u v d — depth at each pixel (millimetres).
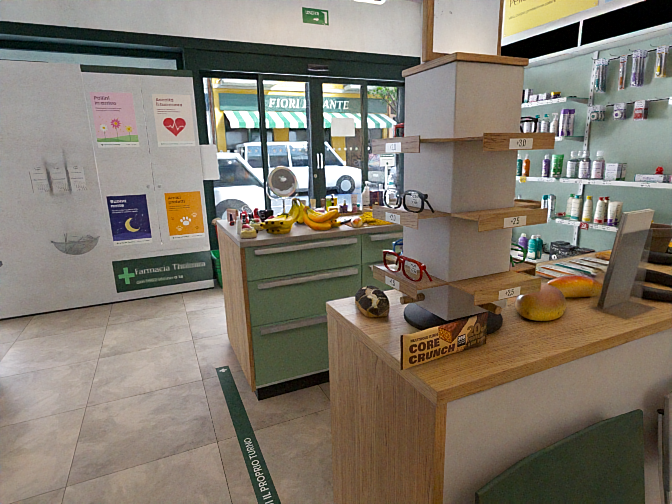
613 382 788
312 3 4270
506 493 626
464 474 658
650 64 2710
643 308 872
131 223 3666
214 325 3201
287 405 2151
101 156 3467
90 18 3523
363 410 836
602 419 799
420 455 652
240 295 2070
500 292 692
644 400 853
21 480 1691
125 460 1788
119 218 3618
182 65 4063
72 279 3564
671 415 814
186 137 3710
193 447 1857
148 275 3814
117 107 3442
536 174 3614
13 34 3326
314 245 2046
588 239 3248
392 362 699
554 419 731
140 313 3491
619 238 817
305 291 2115
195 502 1561
